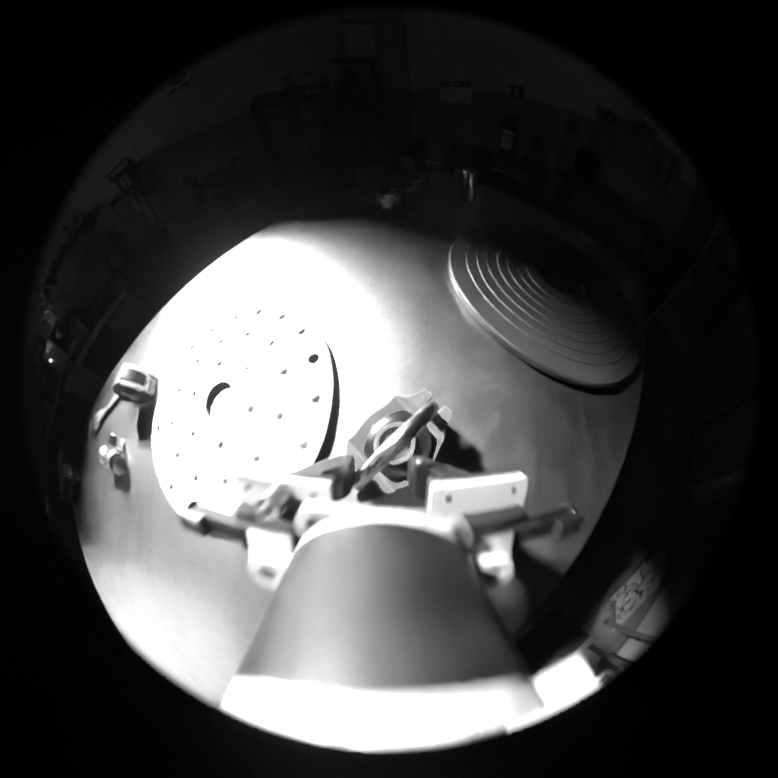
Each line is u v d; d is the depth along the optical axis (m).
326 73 0.787
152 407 0.231
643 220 0.701
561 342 0.216
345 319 0.263
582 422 0.185
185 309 0.324
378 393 0.218
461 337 0.241
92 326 0.789
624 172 0.700
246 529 0.064
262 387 0.221
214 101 0.486
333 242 0.351
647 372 1.085
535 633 0.513
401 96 1.371
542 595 0.115
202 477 0.178
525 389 0.208
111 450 0.170
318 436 0.194
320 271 0.313
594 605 0.493
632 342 0.209
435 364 0.228
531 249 0.300
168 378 0.241
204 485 0.174
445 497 0.076
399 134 1.860
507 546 0.059
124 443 0.204
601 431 0.177
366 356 0.238
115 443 0.180
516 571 0.133
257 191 1.482
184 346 0.277
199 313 0.309
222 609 0.115
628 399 0.187
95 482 0.163
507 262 0.281
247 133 0.959
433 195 0.435
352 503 0.174
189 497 0.167
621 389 0.194
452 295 0.270
